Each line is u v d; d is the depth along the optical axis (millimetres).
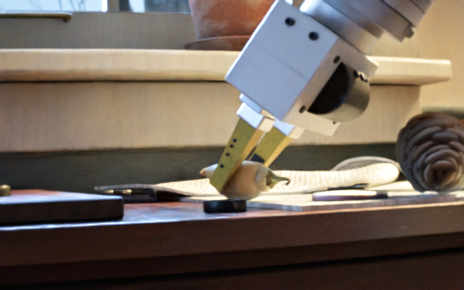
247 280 544
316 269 563
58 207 489
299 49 555
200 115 953
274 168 1005
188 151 961
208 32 979
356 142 1029
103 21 1080
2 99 869
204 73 900
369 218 534
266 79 565
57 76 855
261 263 548
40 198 521
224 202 544
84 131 903
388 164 903
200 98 953
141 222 478
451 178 598
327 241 522
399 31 573
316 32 550
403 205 555
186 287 529
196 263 531
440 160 592
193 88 950
